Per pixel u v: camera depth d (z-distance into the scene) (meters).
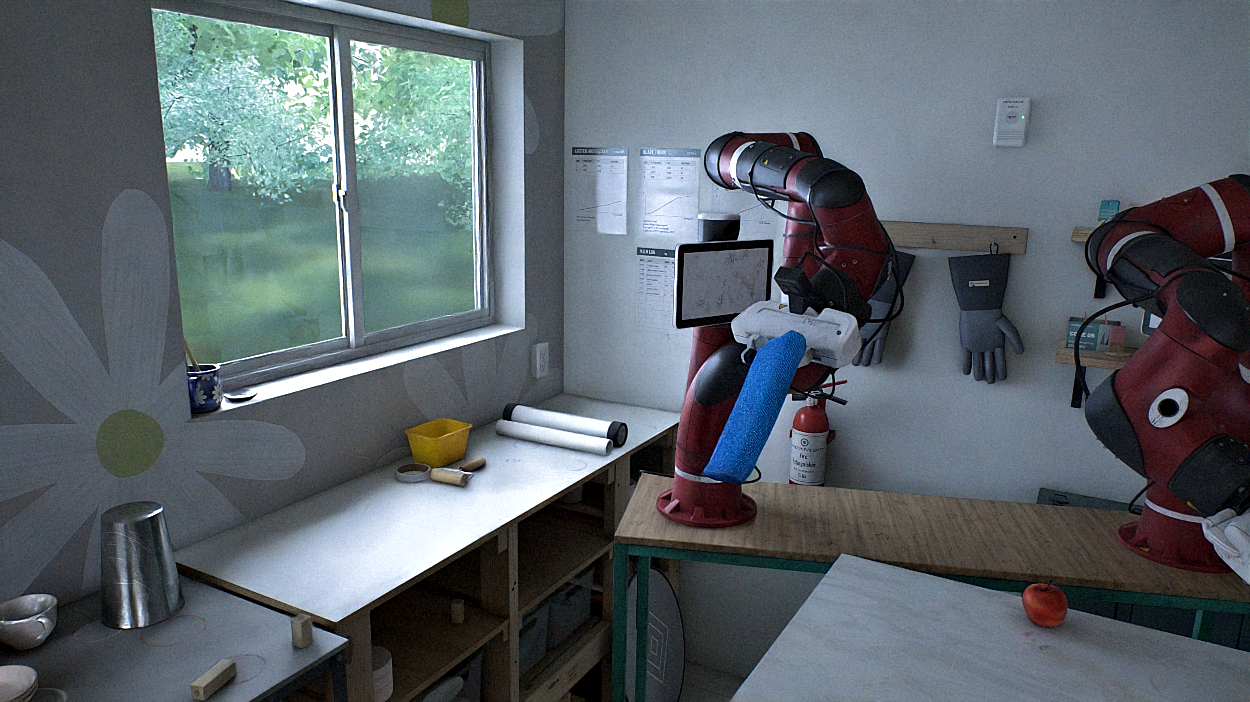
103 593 1.567
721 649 3.011
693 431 1.694
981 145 2.310
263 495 2.020
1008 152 2.281
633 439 2.625
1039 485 2.402
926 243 2.408
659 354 2.908
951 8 2.282
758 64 2.559
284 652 1.500
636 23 2.722
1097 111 2.167
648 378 2.947
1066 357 2.115
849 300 1.293
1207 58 2.039
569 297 3.040
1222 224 1.201
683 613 3.060
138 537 1.548
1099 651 1.249
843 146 2.485
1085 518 1.790
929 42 2.324
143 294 1.703
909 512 1.802
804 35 2.479
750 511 1.765
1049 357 2.327
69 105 1.540
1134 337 2.221
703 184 2.716
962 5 2.268
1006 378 2.390
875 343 2.548
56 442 1.594
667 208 2.790
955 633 1.288
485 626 2.068
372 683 1.701
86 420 1.637
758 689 1.142
